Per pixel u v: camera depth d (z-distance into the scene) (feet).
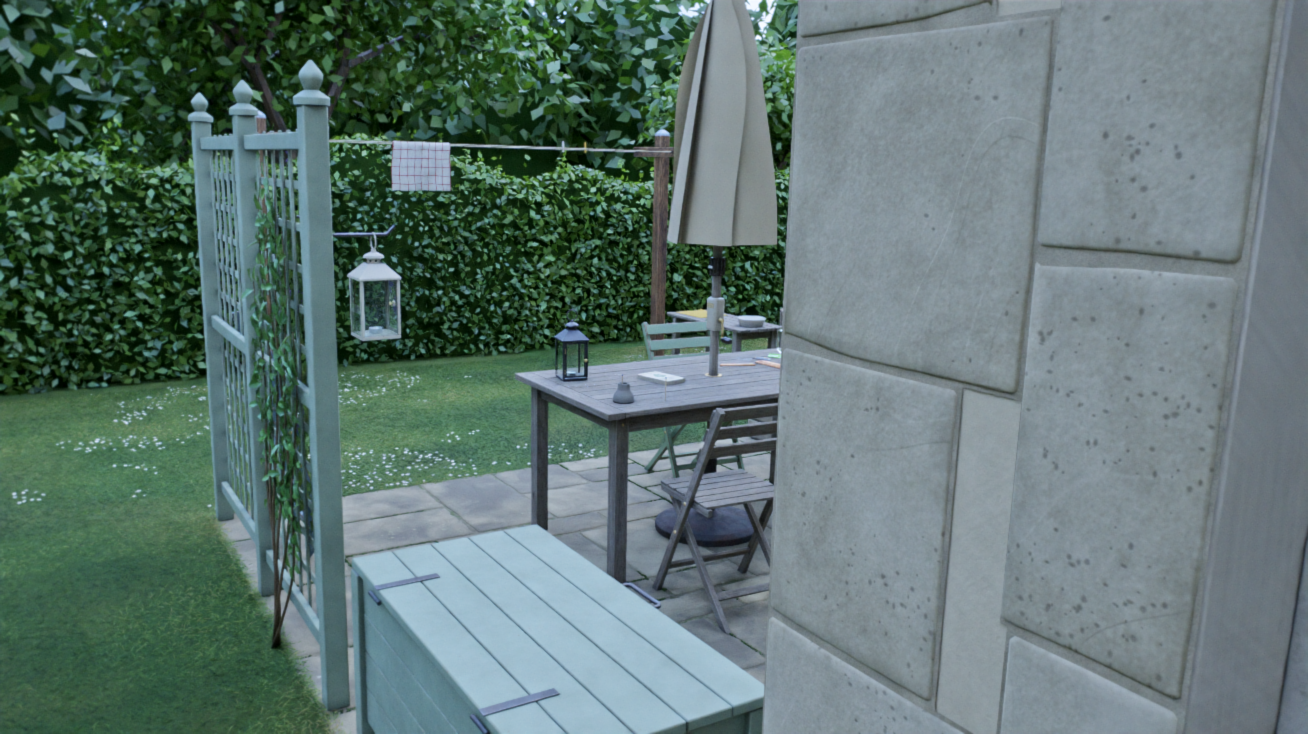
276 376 11.085
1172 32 2.202
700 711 6.953
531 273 29.720
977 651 2.834
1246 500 2.293
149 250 24.109
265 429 11.686
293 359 10.169
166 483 17.072
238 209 11.923
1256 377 2.218
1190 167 2.194
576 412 13.926
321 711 10.198
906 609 3.034
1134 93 2.288
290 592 11.117
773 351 17.263
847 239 3.115
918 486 2.950
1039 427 2.579
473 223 28.341
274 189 10.468
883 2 2.907
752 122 14.078
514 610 8.449
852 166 3.069
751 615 12.602
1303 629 2.503
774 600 3.586
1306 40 2.082
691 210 14.214
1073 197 2.440
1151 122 2.259
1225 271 2.158
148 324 24.263
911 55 2.834
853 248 3.096
